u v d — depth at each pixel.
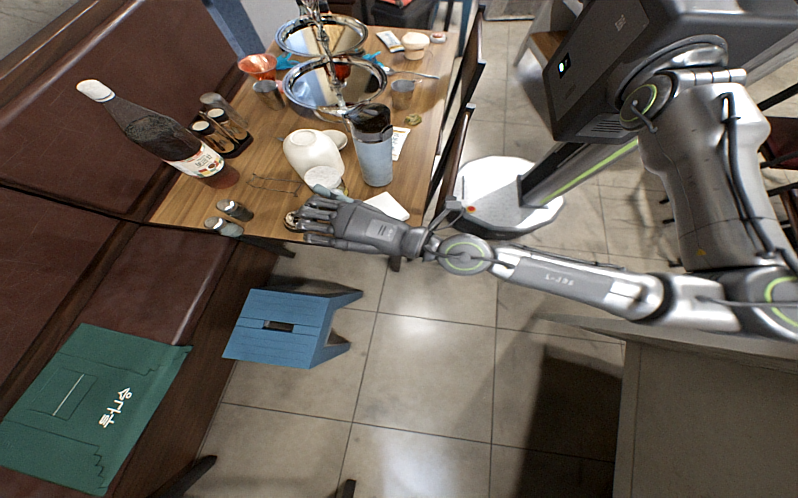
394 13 1.438
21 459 0.629
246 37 1.352
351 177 0.657
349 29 0.572
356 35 0.563
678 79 0.347
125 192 0.809
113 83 0.723
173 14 0.843
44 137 0.614
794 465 0.519
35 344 0.697
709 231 0.296
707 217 0.302
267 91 0.732
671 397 0.767
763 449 0.565
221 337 0.980
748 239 0.269
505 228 1.093
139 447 0.720
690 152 0.331
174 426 0.834
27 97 0.578
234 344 0.715
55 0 0.642
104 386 0.692
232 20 1.308
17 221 0.598
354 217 0.328
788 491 0.513
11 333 0.625
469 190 1.170
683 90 0.347
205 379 0.938
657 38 0.367
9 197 0.579
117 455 0.630
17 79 0.578
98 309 0.777
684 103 0.341
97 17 0.688
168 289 0.801
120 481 0.684
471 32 0.804
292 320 0.741
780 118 1.084
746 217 0.273
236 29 1.365
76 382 0.697
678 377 0.773
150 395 0.684
